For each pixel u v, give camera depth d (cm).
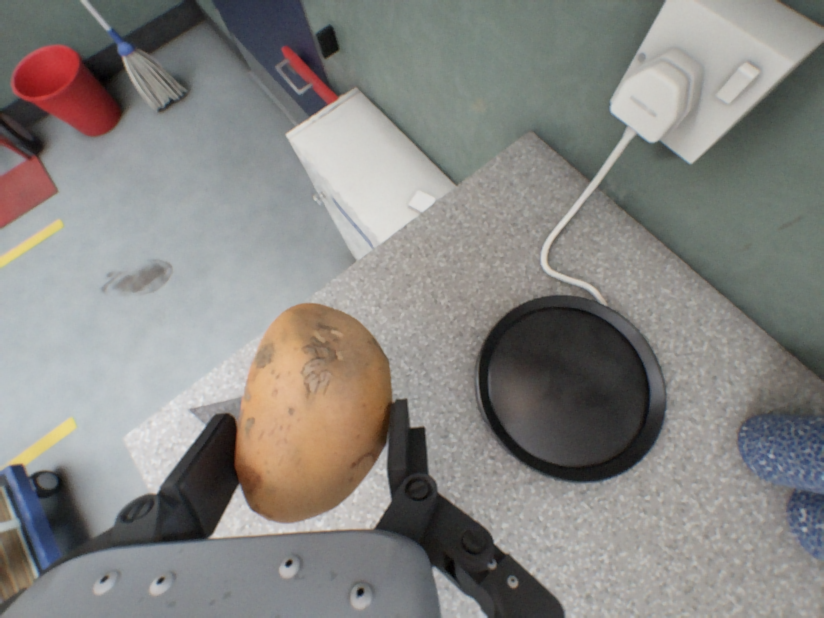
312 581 7.7
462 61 47.6
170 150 162.6
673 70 23.7
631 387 34.5
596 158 40.0
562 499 33.6
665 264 39.3
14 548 101.7
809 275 30.0
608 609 31.1
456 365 37.7
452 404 36.6
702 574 31.3
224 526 34.8
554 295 36.8
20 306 145.3
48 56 153.2
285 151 158.4
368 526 34.0
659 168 34.7
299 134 78.4
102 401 132.2
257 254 145.1
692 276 38.7
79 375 135.5
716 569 31.4
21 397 134.6
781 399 34.8
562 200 42.2
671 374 36.1
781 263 31.2
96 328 140.5
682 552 31.9
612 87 33.3
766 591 30.7
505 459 34.9
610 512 33.1
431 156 73.6
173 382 132.5
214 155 160.2
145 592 7.8
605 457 32.9
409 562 8.0
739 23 21.1
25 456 128.3
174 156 161.5
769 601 30.5
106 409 131.2
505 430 34.3
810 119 23.8
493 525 33.4
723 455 33.8
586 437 33.5
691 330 37.2
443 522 10.8
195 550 8.6
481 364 35.5
